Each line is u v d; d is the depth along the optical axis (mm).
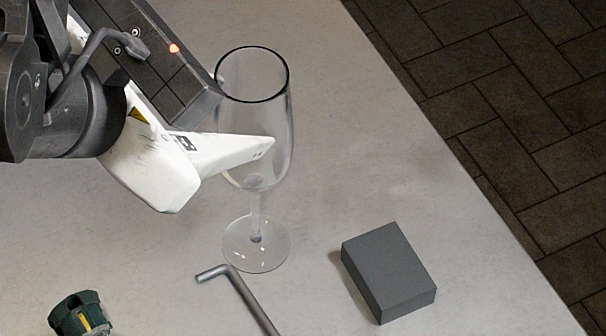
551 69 2285
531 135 2187
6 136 507
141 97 1061
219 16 1122
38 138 598
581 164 2150
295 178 1010
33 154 612
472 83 2269
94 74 636
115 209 988
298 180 1009
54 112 599
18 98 518
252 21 1119
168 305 934
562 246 2045
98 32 578
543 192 2111
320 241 972
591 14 2376
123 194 997
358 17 2361
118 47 626
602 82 2267
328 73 1081
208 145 713
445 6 2382
